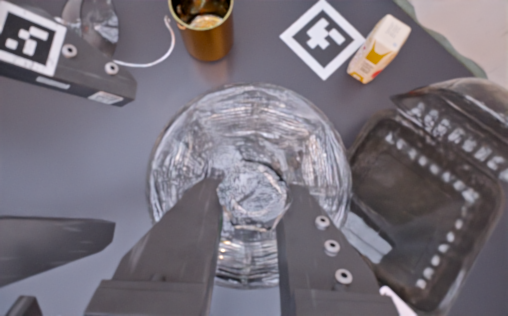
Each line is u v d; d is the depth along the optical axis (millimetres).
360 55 441
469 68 866
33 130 456
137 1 499
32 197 441
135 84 185
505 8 414
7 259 141
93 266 430
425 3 496
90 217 440
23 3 153
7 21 148
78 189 446
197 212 146
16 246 144
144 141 463
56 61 160
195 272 117
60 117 462
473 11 453
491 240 466
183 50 490
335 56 502
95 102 468
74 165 451
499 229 470
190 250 126
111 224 171
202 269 118
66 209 440
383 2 524
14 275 143
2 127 455
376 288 118
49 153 452
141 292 101
